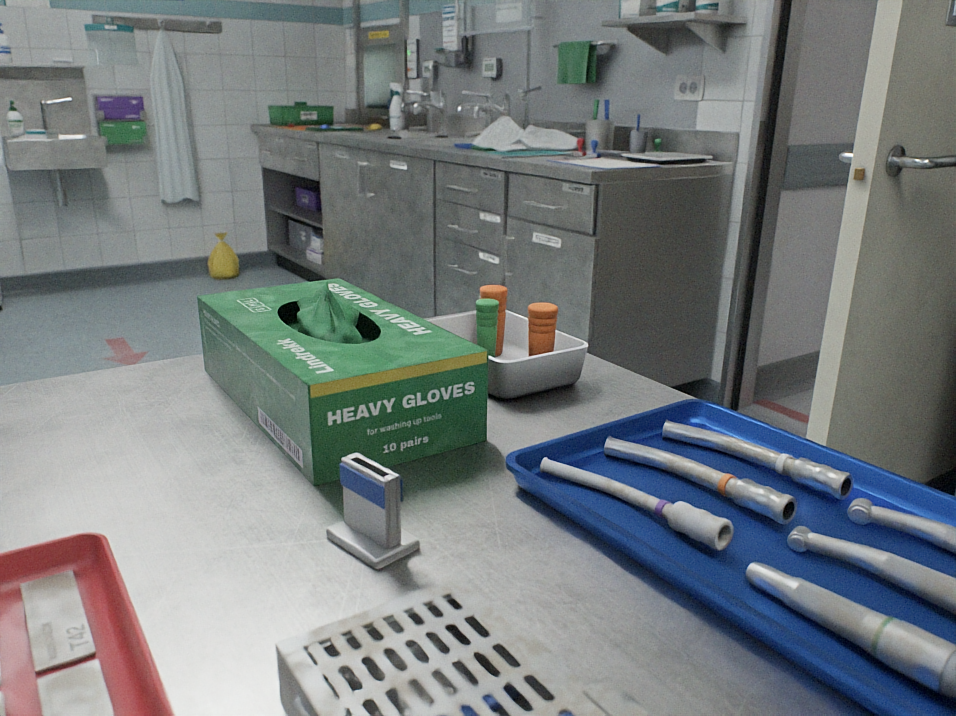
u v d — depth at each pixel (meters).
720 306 2.866
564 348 0.658
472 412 0.525
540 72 3.492
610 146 3.068
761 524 0.434
